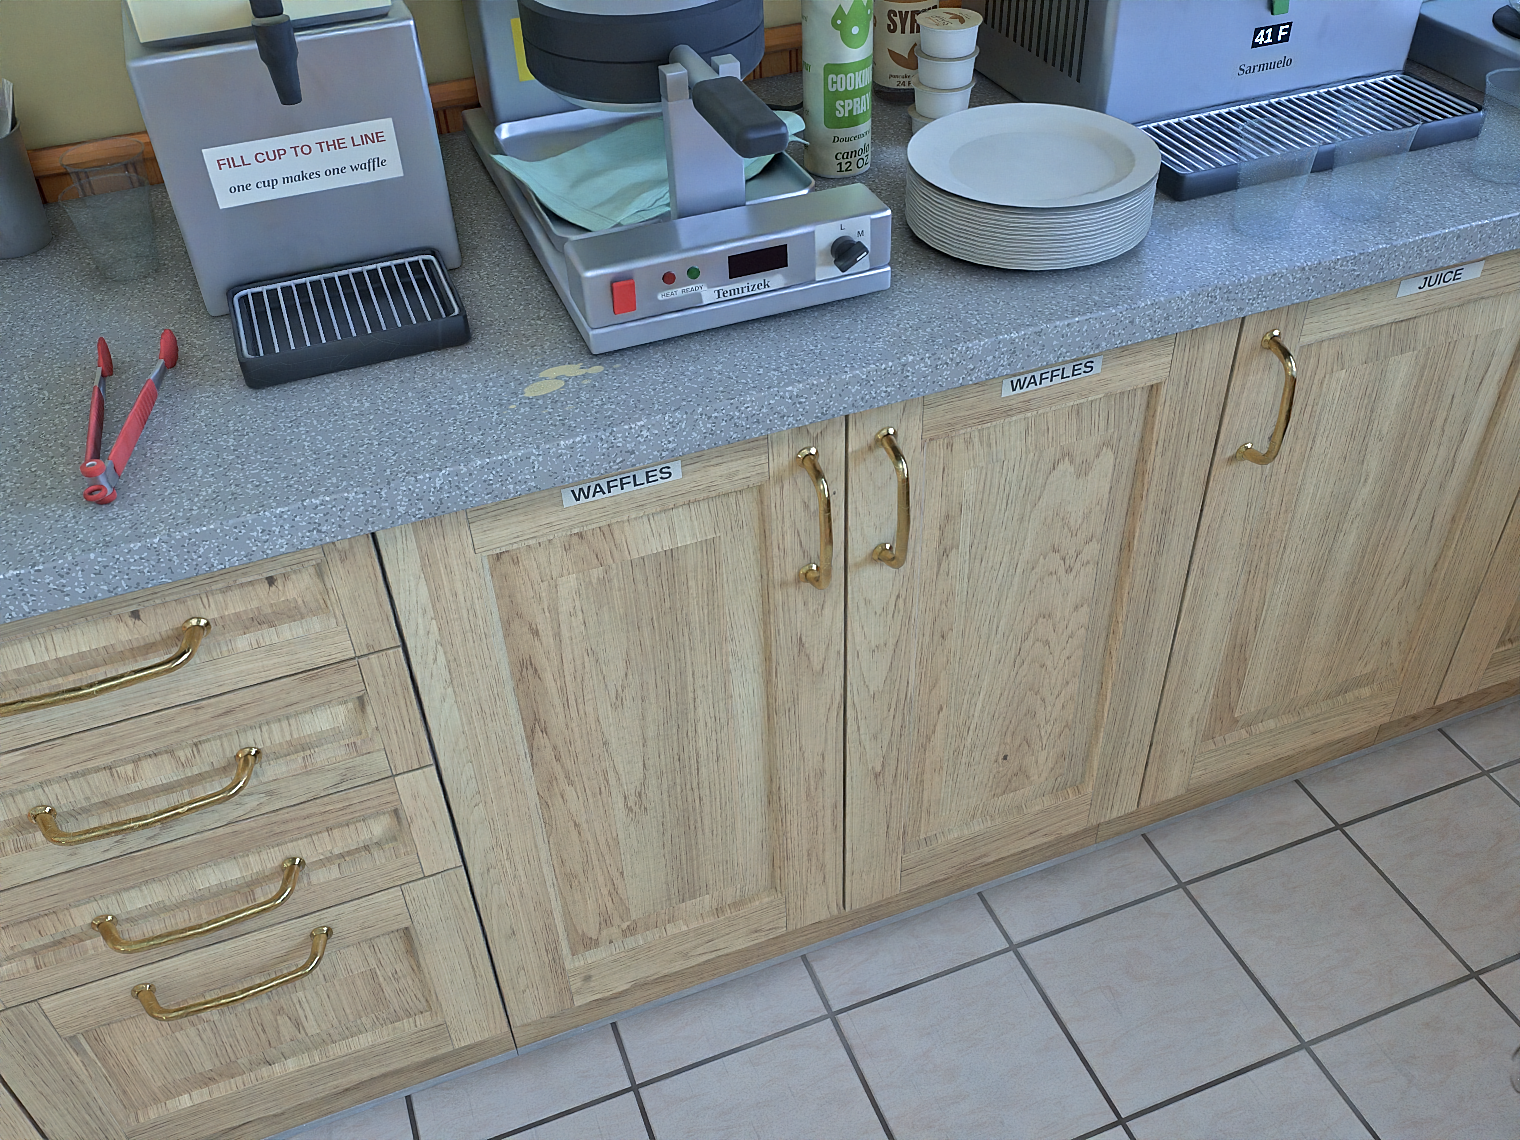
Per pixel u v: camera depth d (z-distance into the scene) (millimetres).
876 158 1378
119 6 1286
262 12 983
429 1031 1440
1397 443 1447
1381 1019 1633
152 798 1131
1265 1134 1529
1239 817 1873
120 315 1180
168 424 1046
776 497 1173
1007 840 1628
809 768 1410
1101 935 1735
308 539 982
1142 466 1329
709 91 1004
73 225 1320
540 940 1417
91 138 1345
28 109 1309
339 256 1177
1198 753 1669
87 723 1054
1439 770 1925
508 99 1346
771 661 1296
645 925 1478
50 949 1189
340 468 994
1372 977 1677
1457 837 1835
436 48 1413
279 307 1172
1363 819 1866
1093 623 1444
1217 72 1361
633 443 1035
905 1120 1556
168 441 1028
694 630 1234
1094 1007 1658
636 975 1516
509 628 1162
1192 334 1239
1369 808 1877
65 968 1198
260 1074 1387
